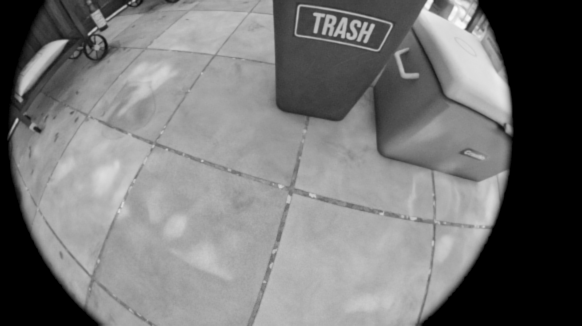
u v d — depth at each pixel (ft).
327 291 1.285
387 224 1.554
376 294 1.200
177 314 1.181
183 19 4.025
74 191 1.802
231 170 1.970
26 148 2.205
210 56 3.064
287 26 1.264
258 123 2.270
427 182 1.731
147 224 1.650
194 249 1.535
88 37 2.894
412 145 1.550
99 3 4.585
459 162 1.445
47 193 1.746
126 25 4.324
